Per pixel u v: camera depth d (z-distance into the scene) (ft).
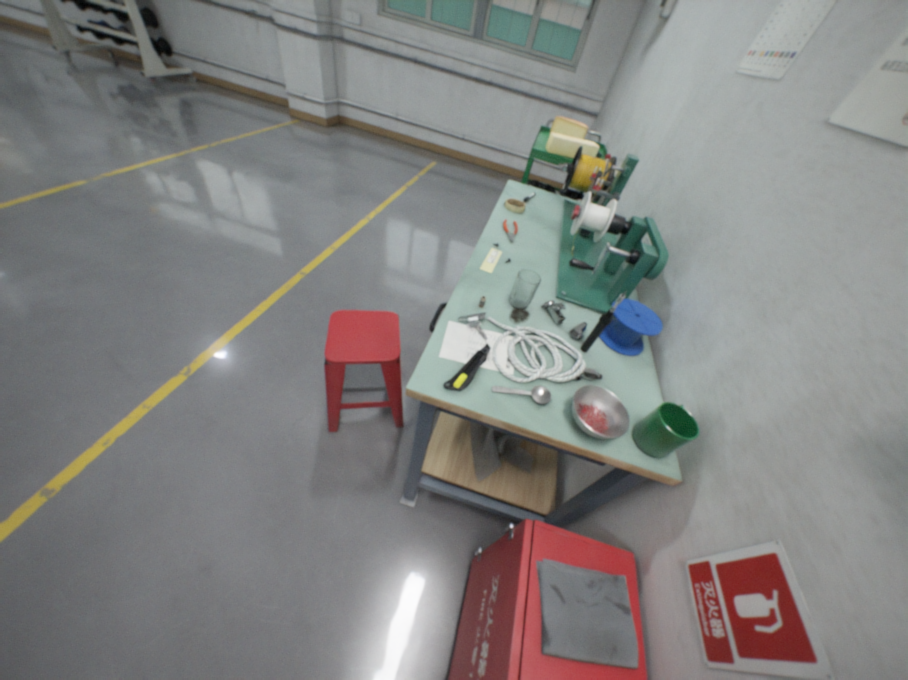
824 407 1.394
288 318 5.648
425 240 8.406
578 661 1.773
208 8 11.979
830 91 1.890
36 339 4.447
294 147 10.896
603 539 2.704
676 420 2.118
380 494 3.994
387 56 11.649
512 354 2.472
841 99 1.799
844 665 1.070
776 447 1.543
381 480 4.110
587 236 4.235
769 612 1.337
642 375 2.650
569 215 4.651
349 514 3.776
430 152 13.370
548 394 2.260
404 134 13.316
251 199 8.084
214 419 4.206
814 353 1.510
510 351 2.459
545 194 5.168
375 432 4.535
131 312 5.073
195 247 6.430
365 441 4.417
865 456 1.201
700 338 2.336
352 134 12.980
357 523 3.729
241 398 4.477
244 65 13.039
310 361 5.128
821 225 1.682
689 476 2.016
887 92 1.547
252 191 8.361
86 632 2.739
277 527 3.546
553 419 2.165
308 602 3.175
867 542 1.118
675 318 2.727
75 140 8.366
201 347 4.900
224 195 7.962
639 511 2.373
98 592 2.919
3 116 8.492
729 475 1.743
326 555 3.464
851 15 1.907
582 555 2.152
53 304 4.883
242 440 4.098
